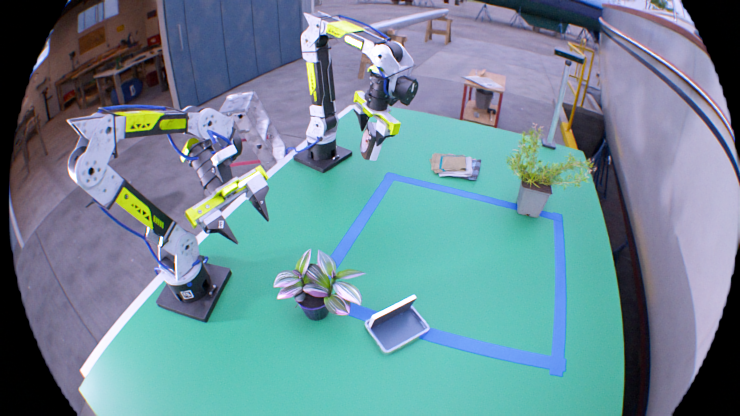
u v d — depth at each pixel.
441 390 0.483
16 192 2.442
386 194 0.919
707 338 0.380
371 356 0.539
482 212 0.862
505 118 3.742
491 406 0.451
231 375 0.487
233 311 0.599
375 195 0.914
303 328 0.581
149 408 0.395
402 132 1.235
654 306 0.944
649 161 1.180
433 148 1.139
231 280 0.662
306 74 5.049
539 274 0.683
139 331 0.524
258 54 4.835
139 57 4.243
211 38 3.809
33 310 1.175
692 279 0.630
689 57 0.655
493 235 0.790
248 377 0.488
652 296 0.994
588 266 0.694
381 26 4.175
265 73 5.229
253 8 4.313
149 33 7.688
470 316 0.604
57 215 2.120
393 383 0.496
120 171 2.737
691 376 0.375
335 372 0.511
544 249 0.747
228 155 0.506
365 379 0.502
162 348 0.505
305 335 0.569
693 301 0.583
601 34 2.556
